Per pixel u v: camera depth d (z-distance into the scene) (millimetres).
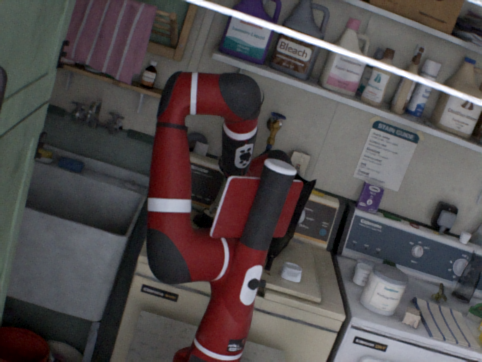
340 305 2489
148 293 2349
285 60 2687
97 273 2507
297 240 2850
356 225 2935
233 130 1891
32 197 2846
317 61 2852
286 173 1805
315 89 2651
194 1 806
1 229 1341
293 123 2940
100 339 3052
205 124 2918
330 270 2748
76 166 2841
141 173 2976
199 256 1833
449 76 2906
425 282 2995
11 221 1409
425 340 2493
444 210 3052
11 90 1109
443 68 2893
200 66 2829
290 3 2759
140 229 3067
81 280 2516
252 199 1848
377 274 2505
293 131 2953
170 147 1767
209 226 2617
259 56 2668
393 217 2984
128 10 2287
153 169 1786
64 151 2888
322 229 2906
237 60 2605
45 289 2524
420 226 3039
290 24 2648
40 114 1349
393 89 2913
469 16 2818
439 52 2867
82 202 2871
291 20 2652
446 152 3027
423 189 3082
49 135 2888
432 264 3001
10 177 1289
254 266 1893
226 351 1951
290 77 2661
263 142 2962
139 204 2878
